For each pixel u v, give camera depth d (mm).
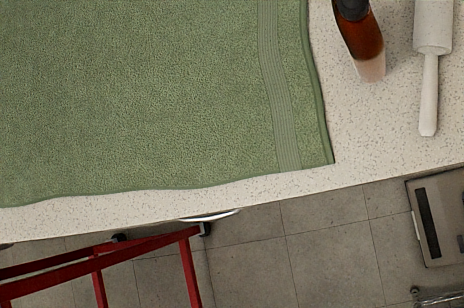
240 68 600
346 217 1428
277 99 591
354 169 575
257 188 573
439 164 573
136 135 586
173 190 574
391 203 1434
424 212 1363
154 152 581
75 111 594
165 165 576
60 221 568
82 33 617
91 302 1384
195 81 597
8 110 598
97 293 1200
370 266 1397
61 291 1391
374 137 582
